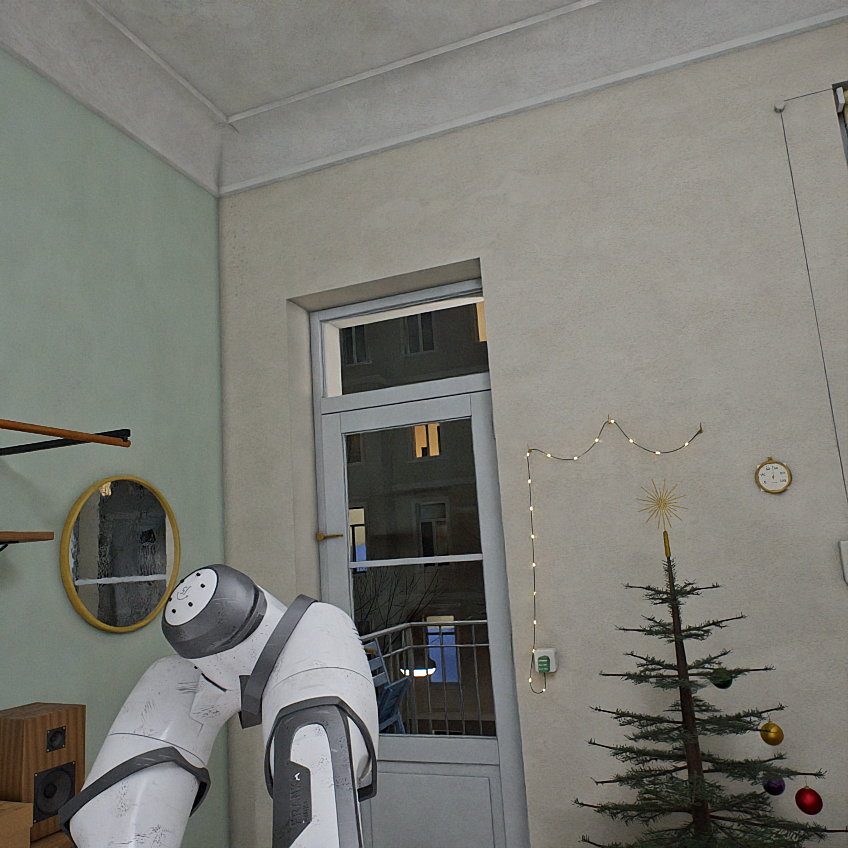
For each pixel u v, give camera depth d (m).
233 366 3.213
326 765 0.539
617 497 2.528
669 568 2.028
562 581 2.556
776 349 2.408
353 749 0.572
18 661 2.115
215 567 0.767
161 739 0.724
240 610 0.729
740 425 2.415
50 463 2.309
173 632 0.729
